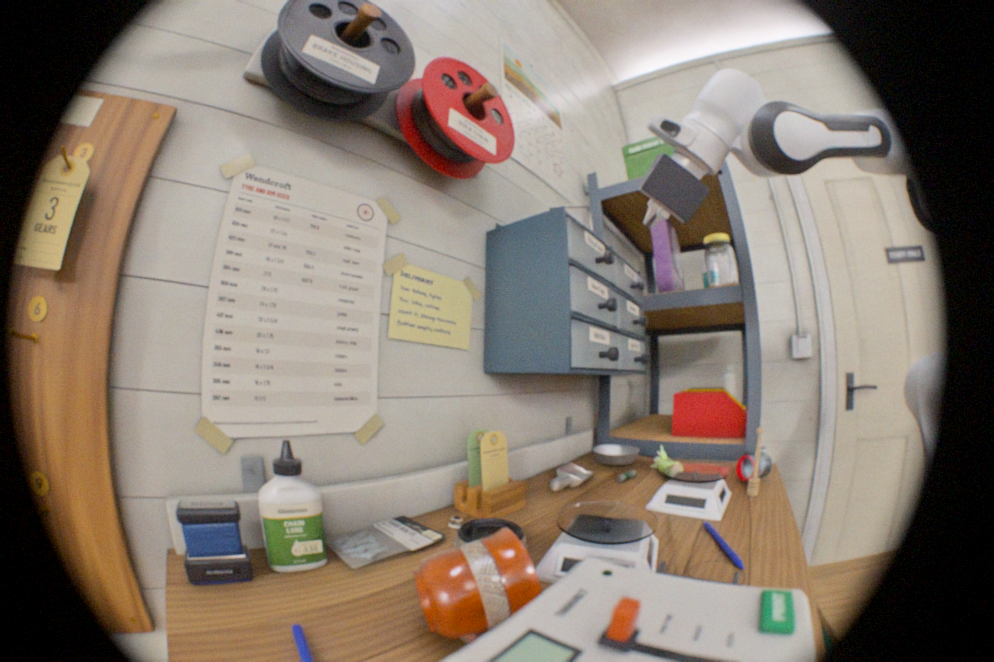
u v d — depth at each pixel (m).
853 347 0.730
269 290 0.310
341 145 0.373
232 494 0.257
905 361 0.540
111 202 0.164
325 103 0.314
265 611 0.166
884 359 0.618
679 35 1.100
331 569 0.251
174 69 0.191
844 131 0.184
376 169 0.414
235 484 0.266
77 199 0.126
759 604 0.080
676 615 0.094
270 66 0.254
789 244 0.944
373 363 0.401
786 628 0.056
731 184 0.605
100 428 0.158
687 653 0.069
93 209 0.150
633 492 0.480
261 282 0.303
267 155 0.302
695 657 0.066
